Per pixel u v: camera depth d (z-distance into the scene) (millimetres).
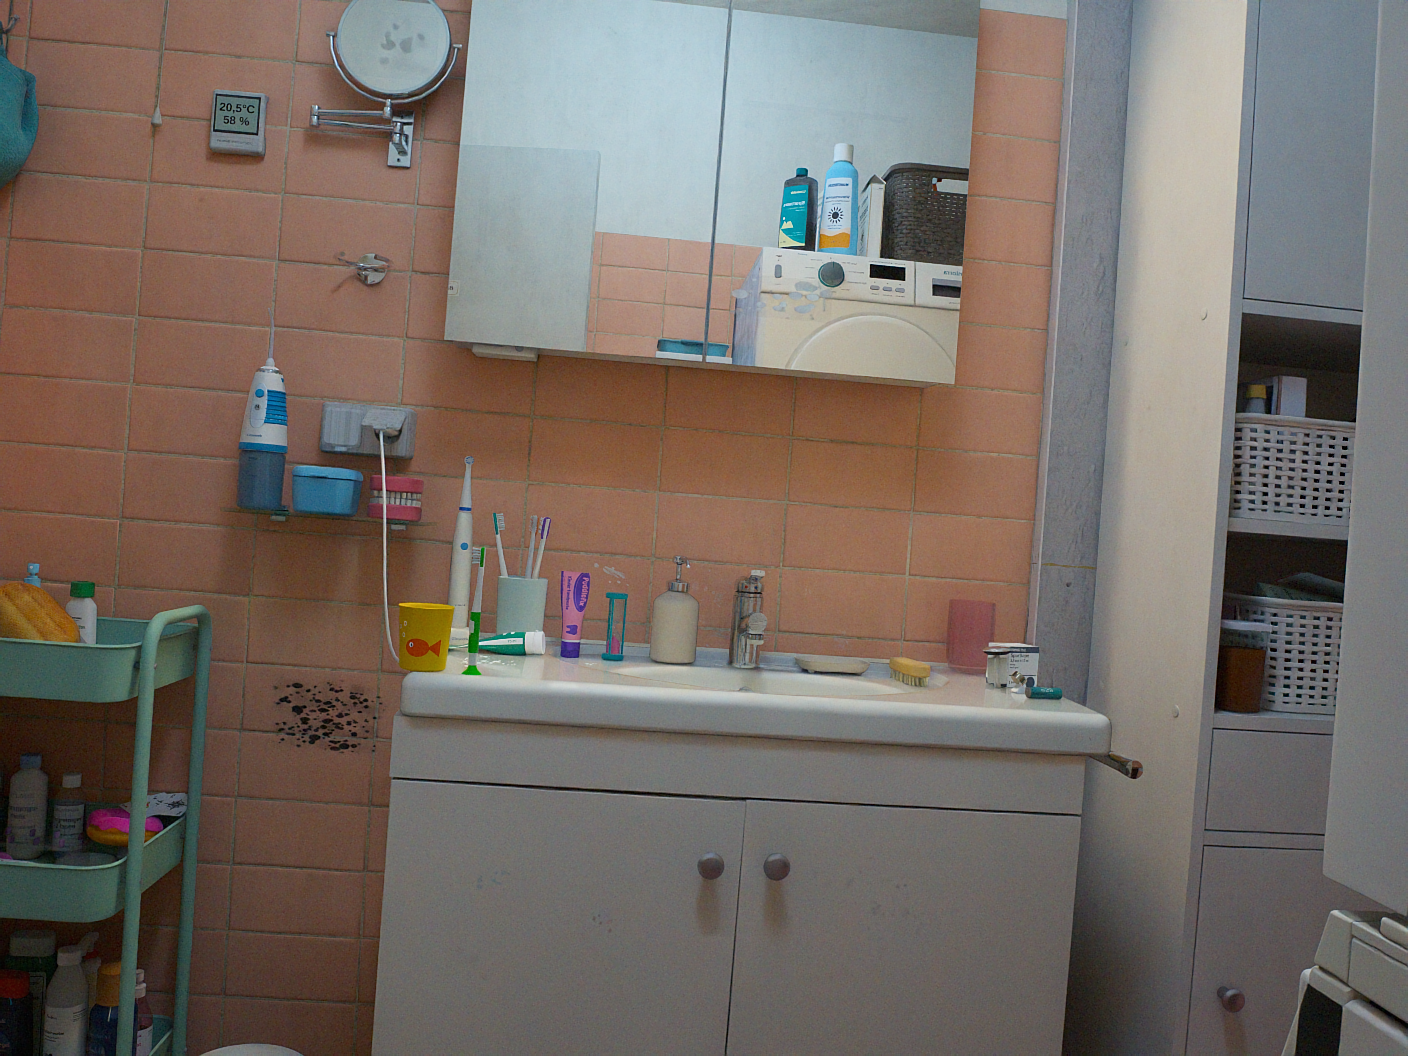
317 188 1674
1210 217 1466
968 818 1324
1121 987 1547
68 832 1573
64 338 1643
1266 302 1409
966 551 1757
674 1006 1295
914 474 1751
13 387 1637
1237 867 1407
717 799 1305
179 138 1657
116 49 1649
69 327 1644
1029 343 1765
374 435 1636
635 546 1714
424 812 1272
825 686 1605
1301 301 1414
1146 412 1611
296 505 1559
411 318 1686
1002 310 1762
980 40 1759
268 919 1668
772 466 1731
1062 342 1743
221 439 1663
